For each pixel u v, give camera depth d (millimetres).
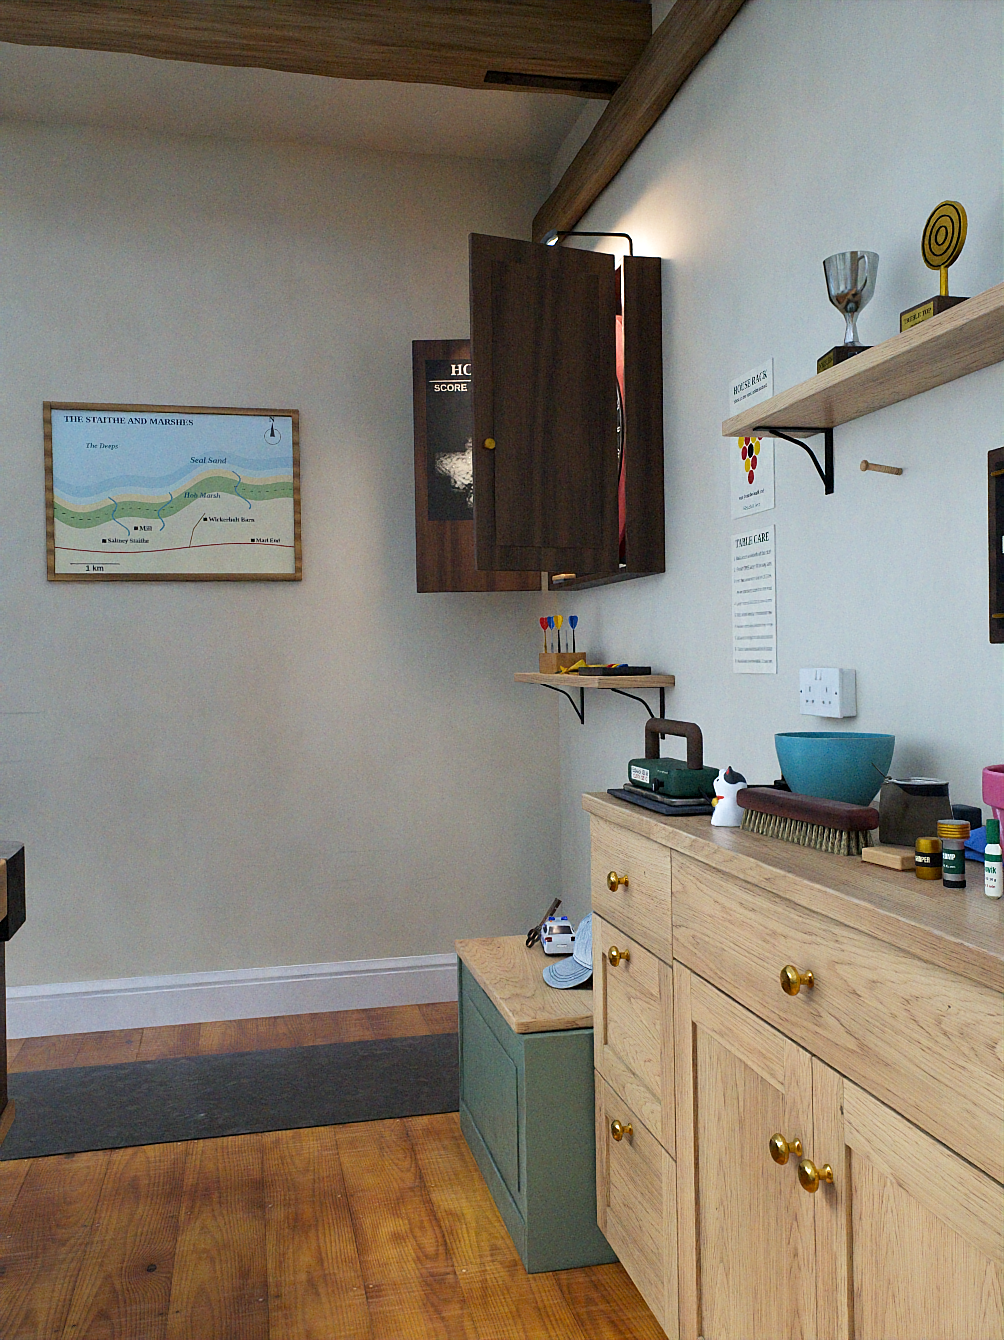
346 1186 2536
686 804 1858
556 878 3973
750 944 1490
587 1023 2209
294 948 3782
